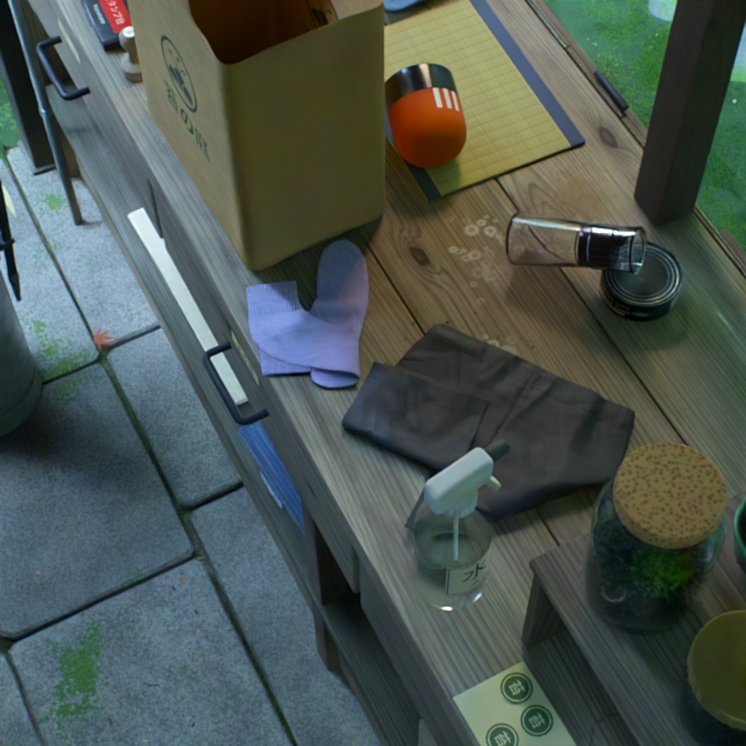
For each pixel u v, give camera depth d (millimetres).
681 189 1611
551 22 1825
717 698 1089
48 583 2351
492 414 1528
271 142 1471
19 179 2781
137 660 2282
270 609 2324
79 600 2336
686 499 1102
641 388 1548
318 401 1543
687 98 1479
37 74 2388
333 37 1399
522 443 1510
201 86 1467
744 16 1409
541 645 1401
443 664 1392
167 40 1512
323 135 1504
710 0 1369
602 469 1487
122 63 1769
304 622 2312
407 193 1685
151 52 1605
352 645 2027
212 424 2495
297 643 2294
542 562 1260
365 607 1592
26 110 2653
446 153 1664
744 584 1339
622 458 1500
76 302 2654
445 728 1457
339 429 1526
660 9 2989
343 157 1549
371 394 1540
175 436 2488
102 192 2442
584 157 1710
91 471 2455
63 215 2733
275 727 2225
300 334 1575
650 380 1552
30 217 2732
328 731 2221
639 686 1202
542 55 1793
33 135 2709
